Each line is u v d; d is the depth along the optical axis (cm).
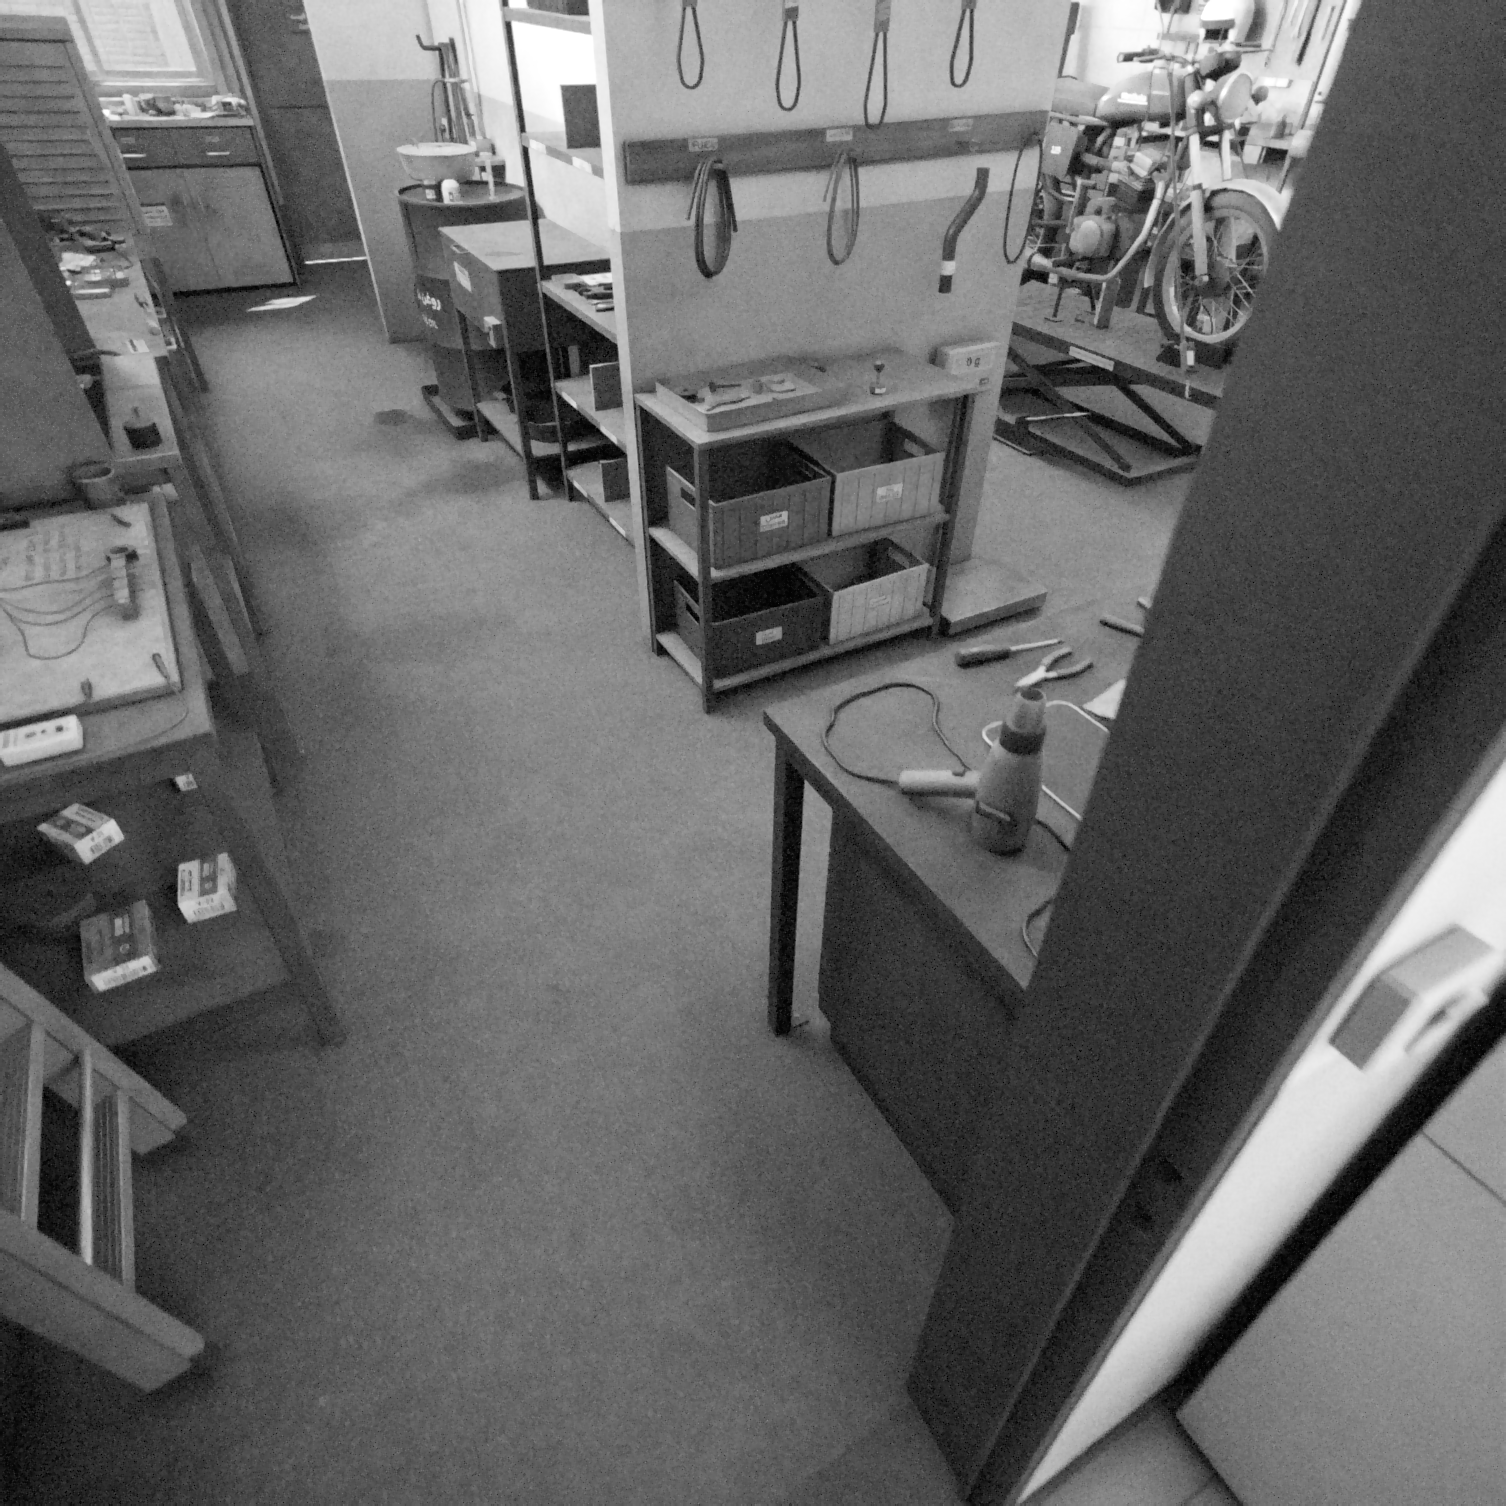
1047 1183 94.2
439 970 215.5
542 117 407.3
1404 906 54.7
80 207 439.9
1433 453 44.0
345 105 501.4
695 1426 149.4
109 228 448.8
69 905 189.6
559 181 412.6
